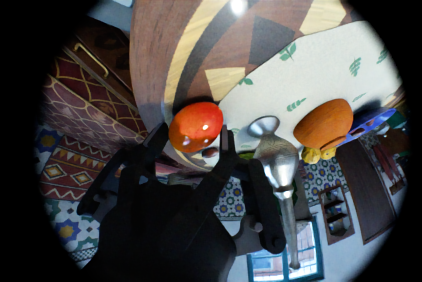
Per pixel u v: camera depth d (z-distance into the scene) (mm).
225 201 1318
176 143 77
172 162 618
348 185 752
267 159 88
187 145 74
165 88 67
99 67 129
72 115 115
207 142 76
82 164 242
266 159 88
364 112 78
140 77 52
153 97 73
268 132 115
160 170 448
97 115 161
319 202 864
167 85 65
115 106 207
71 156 191
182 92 75
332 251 458
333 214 723
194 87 72
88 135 214
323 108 86
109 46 140
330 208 785
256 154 105
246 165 62
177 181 1108
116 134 256
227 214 1212
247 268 739
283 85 71
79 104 107
